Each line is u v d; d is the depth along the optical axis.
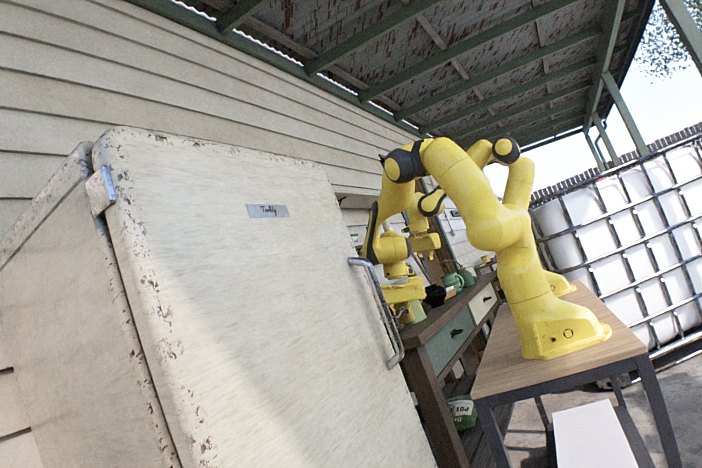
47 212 0.667
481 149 1.706
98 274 0.588
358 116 3.526
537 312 0.945
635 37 3.839
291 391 0.685
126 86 1.485
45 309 0.699
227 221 0.712
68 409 0.686
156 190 0.609
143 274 0.543
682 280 2.104
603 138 5.771
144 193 0.588
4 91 1.073
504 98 4.526
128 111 1.456
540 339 0.932
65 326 0.660
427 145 1.099
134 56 1.575
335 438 0.729
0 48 1.097
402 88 3.858
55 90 1.228
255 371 0.637
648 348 2.136
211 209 0.691
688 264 2.105
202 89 1.881
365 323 0.971
